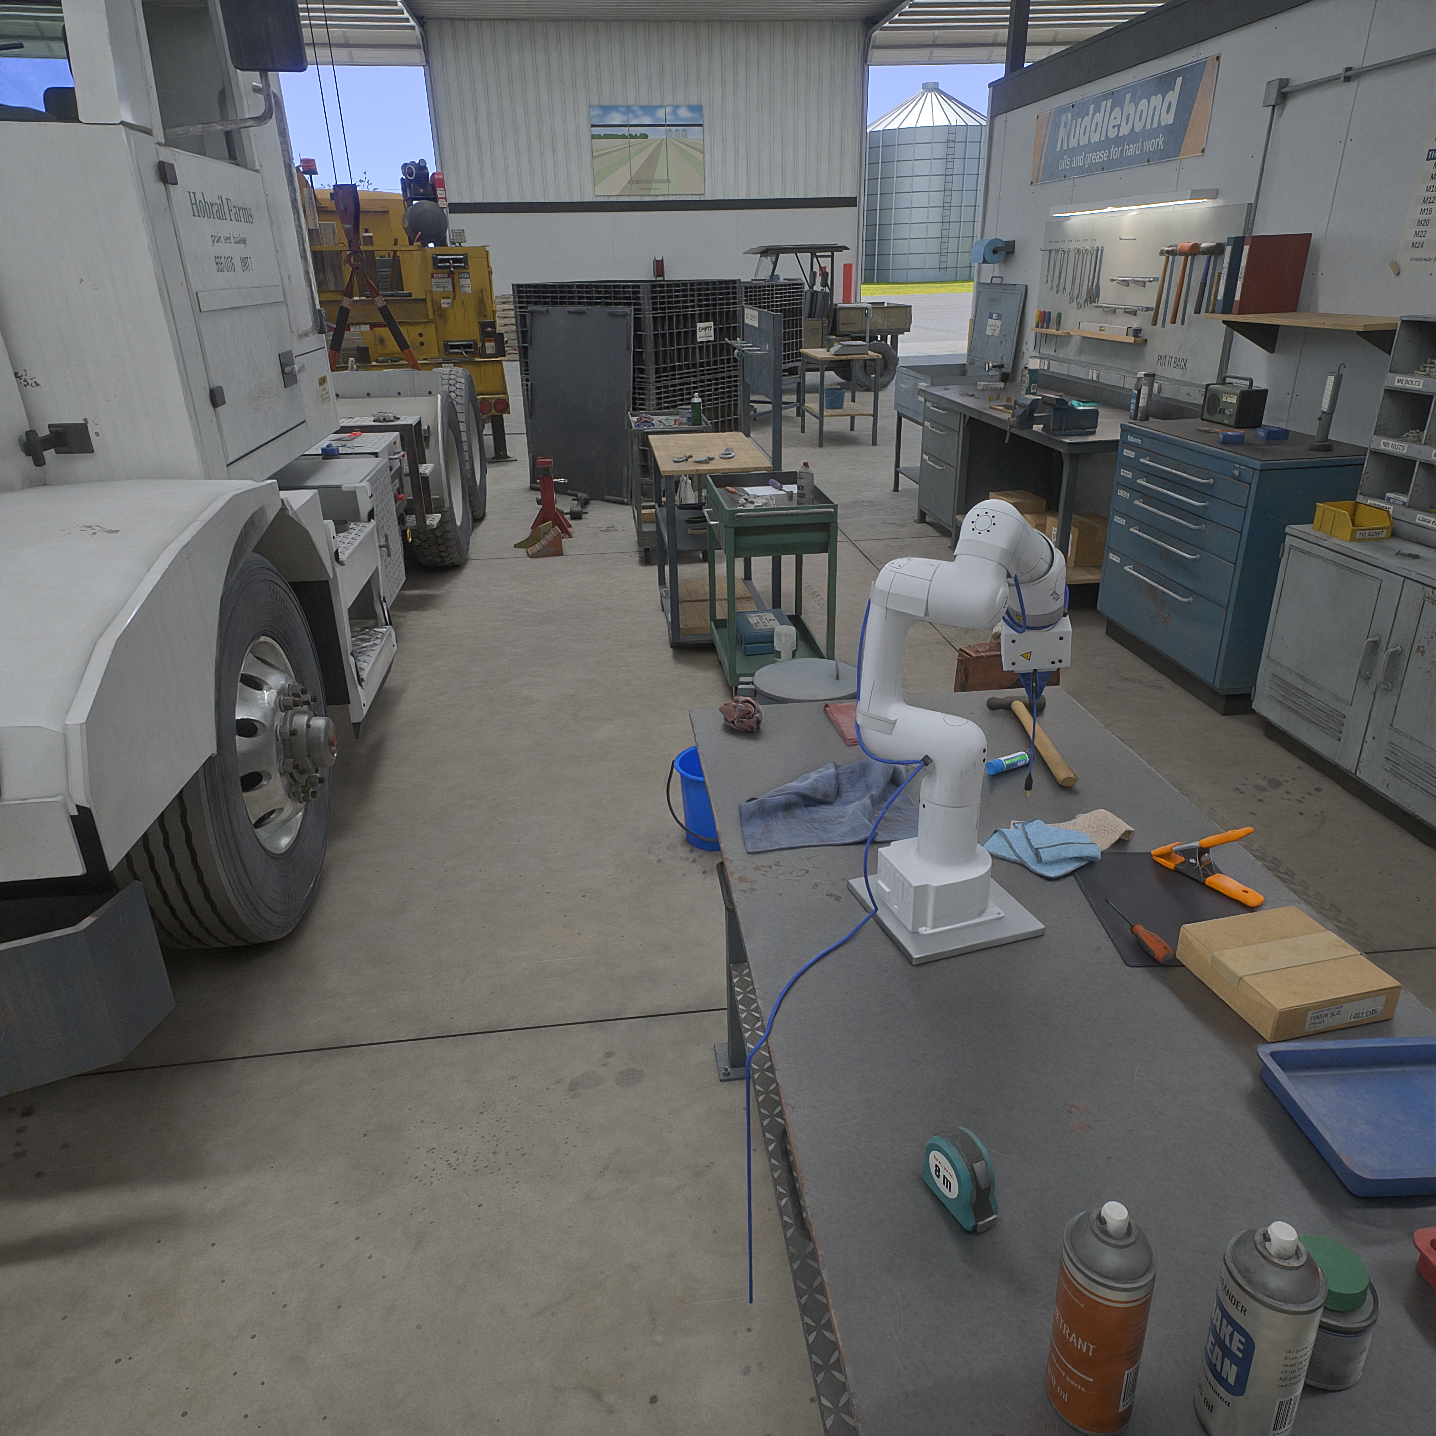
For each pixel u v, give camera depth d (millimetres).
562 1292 1929
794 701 3243
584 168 20095
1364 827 3398
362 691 3523
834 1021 1288
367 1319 1894
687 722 4273
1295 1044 1190
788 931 1461
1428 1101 1154
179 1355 1848
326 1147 2257
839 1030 1273
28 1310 1939
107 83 2496
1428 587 3149
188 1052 2542
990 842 1667
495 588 6105
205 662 2225
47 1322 1916
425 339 9591
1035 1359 898
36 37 18186
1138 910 1490
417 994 2715
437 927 2986
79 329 2662
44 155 2516
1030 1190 1055
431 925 2996
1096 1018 1286
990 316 7640
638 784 3773
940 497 6867
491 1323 1879
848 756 1970
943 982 1353
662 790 3726
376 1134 2286
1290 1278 765
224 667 2483
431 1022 2614
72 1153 2268
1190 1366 892
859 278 21411
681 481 6629
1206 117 5004
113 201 2565
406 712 4431
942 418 6733
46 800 1700
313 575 3263
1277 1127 1126
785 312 11696
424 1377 1795
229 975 2810
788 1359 1806
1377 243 3997
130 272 2626
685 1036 2544
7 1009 1766
